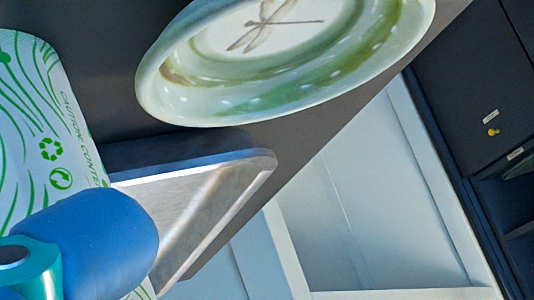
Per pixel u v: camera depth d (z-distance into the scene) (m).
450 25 1.904
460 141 1.929
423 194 1.890
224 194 0.373
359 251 1.935
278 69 0.268
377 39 0.256
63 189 0.189
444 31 1.925
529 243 1.902
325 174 2.013
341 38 0.259
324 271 1.727
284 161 0.405
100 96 0.264
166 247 0.460
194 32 0.195
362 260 1.927
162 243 0.456
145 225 0.112
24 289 0.094
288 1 0.227
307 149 0.400
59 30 0.218
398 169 1.930
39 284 0.095
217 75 0.258
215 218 0.391
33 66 0.207
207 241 0.417
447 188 1.860
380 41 0.256
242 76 0.265
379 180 1.947
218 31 0.232
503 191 1.949
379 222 1.928
